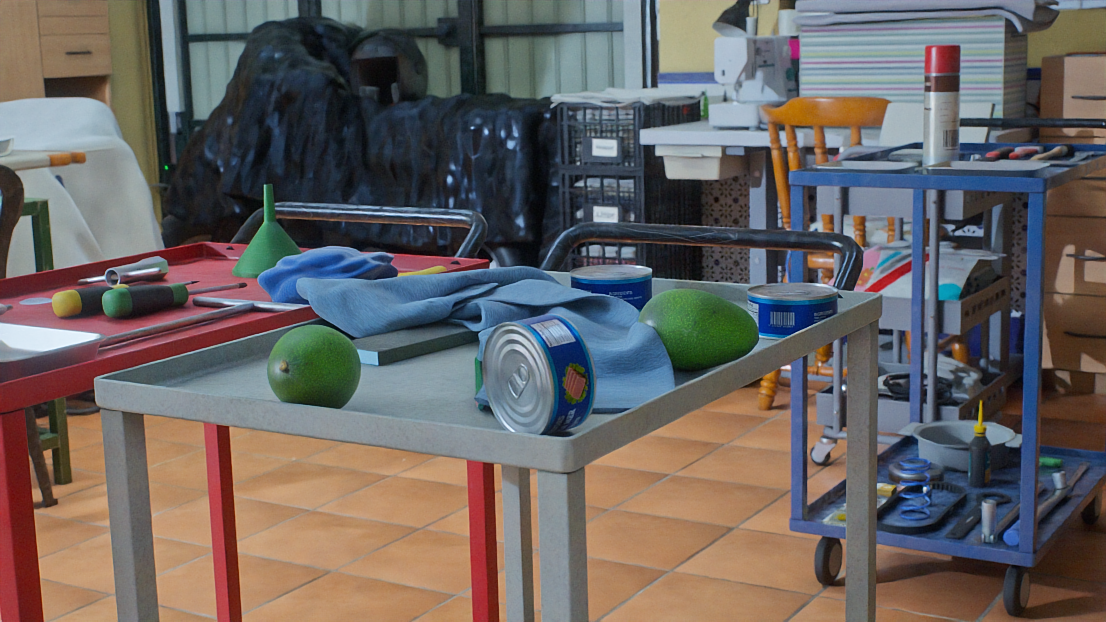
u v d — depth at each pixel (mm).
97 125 5315
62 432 3818
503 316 1475
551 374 1087
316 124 5319
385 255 1725
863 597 1599
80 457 4087
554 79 5682
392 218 1997
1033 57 4748
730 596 2972
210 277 1921
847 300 1580
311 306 1497
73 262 4985
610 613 2907
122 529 1286
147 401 1240
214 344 1464
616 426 1097
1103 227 4338
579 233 1795
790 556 3184
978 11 4200
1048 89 4351
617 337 1425
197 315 1605
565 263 4955
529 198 5042
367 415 1126
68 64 6178
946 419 3649
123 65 6556
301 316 1568
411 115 5228
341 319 1482
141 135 6670
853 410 1569
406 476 3831
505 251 5269
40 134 5244
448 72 5914
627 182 4843
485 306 1468
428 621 2888
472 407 1225
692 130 4580
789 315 1444
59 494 3759
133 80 6609
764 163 4674
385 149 5264
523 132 5022
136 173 5289
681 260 5015
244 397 1188
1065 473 3272
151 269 1832
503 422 1146
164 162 6681
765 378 4370
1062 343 4450
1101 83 4276
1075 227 4377
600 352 1284
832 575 3001
